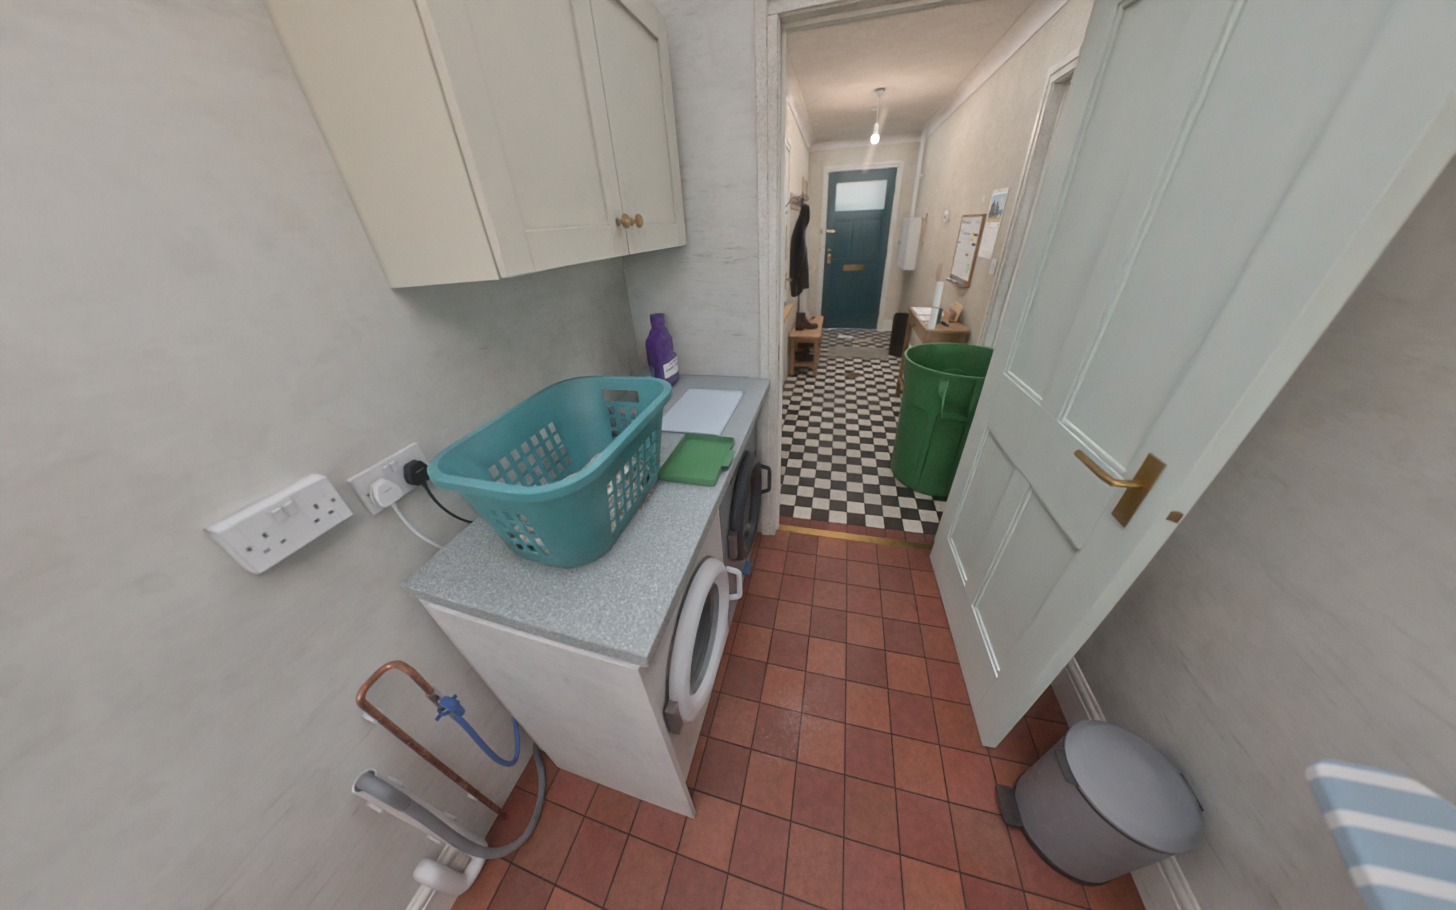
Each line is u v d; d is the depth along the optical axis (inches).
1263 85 19.44
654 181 42.63
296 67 20.53
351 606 26.62
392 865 30.27
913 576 68.48
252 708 21.50
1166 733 33.62
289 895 23.46
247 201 19.65
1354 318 23.27
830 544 76.96
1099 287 31.35
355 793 25.95
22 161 13.37
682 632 34.78
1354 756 21.24
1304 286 17.13
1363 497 22.21
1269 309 18.60
